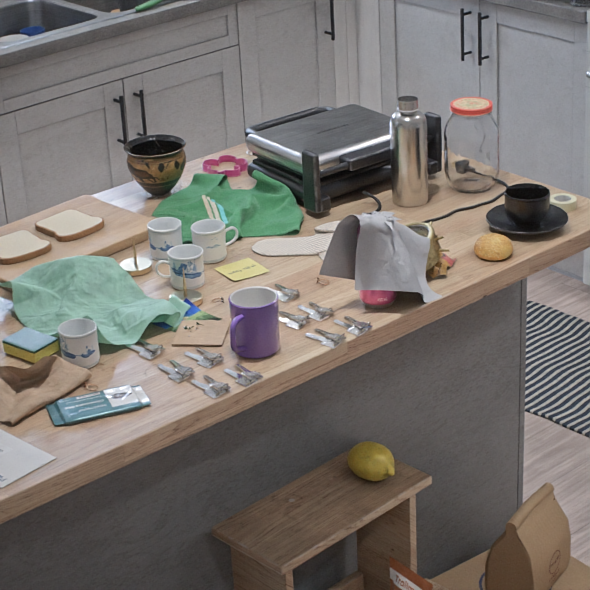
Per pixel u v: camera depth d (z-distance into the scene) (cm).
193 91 477.9
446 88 493.5
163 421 236.4
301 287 277.2
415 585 279.9
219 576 292.9
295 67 503.3
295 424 294.3
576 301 470.9
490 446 339.1
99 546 269.8
